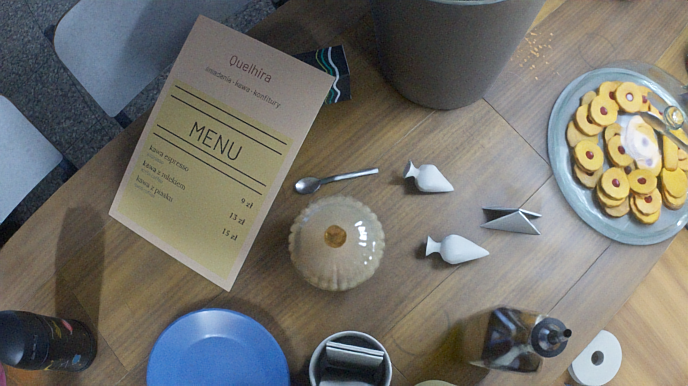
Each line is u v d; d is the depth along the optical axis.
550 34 0.756
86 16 0.760
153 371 0.617
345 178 0.699
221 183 0.657
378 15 0.538
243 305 0.658
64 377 0.629
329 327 0.651
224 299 0.659
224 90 0.653
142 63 0.884
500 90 0.731
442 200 0.691
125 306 0.656
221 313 0.635
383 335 0.649
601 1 0.775
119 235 0.680
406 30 0.509
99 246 0.676
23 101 1.819
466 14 0.447
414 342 0.645
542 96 0.729
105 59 0.827
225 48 0.651
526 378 0.632
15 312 0.489
